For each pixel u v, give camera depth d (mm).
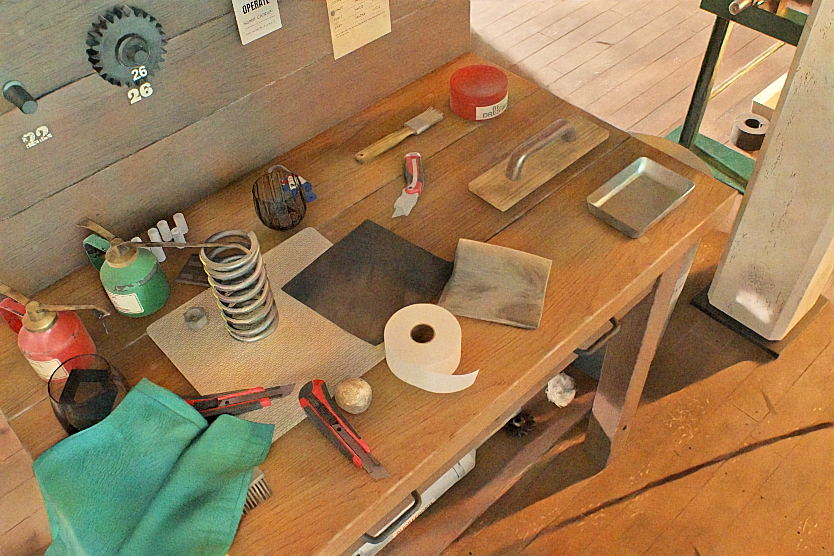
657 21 3317
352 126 1429
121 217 1209
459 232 1225
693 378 2058
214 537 870
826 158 1678
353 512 910
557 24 3333
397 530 1559
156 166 1203
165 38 1094
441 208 1265
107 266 1088
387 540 1548
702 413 1983
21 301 990
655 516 1800
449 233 1224
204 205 1297
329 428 970
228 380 1044
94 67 1032
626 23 3316
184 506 896
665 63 3092
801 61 1601
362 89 1431
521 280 1123
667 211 1207
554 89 3001
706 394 2022
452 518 1611
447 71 1541
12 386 1057
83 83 1044
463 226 1234
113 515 916
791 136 1715
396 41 1425
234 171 1321
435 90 1497
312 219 1261
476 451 1716
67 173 1101
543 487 1864
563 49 3195
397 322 1038
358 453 951
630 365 1569
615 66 3092
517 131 1397
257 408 1004
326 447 971
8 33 940
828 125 1633
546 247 1193
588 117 1416
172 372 1062
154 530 879
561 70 3088
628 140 1365
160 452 952
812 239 1820
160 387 1007
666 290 1418
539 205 1259
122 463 965
